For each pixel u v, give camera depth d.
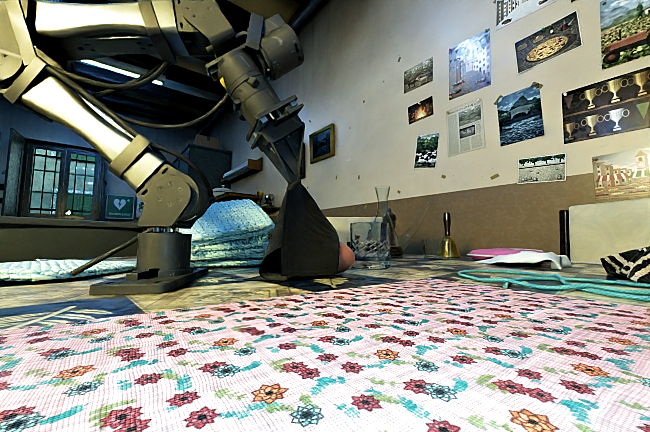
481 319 0.198
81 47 0.393
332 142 2.043
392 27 1.679
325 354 0.136
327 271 0.412
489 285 0.359
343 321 0.191
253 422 0.086
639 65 0.869
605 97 0.925
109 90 0.424
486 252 0.774
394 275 0.455
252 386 0.106
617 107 0.902
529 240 1.070
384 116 1.688
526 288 0.338
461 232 1.278
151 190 0.355
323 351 0.140
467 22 1.313
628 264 0.420
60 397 0.099
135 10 0.377
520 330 0.174
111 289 0.287
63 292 0.300
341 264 0.442
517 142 1.121
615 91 0.908
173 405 0.094
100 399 0.097
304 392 0.102
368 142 1.782
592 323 0.189
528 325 0.184
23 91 0.343
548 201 1.030
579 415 0.090
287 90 2.681
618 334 0.167
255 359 0.130
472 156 1.259
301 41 2.525
